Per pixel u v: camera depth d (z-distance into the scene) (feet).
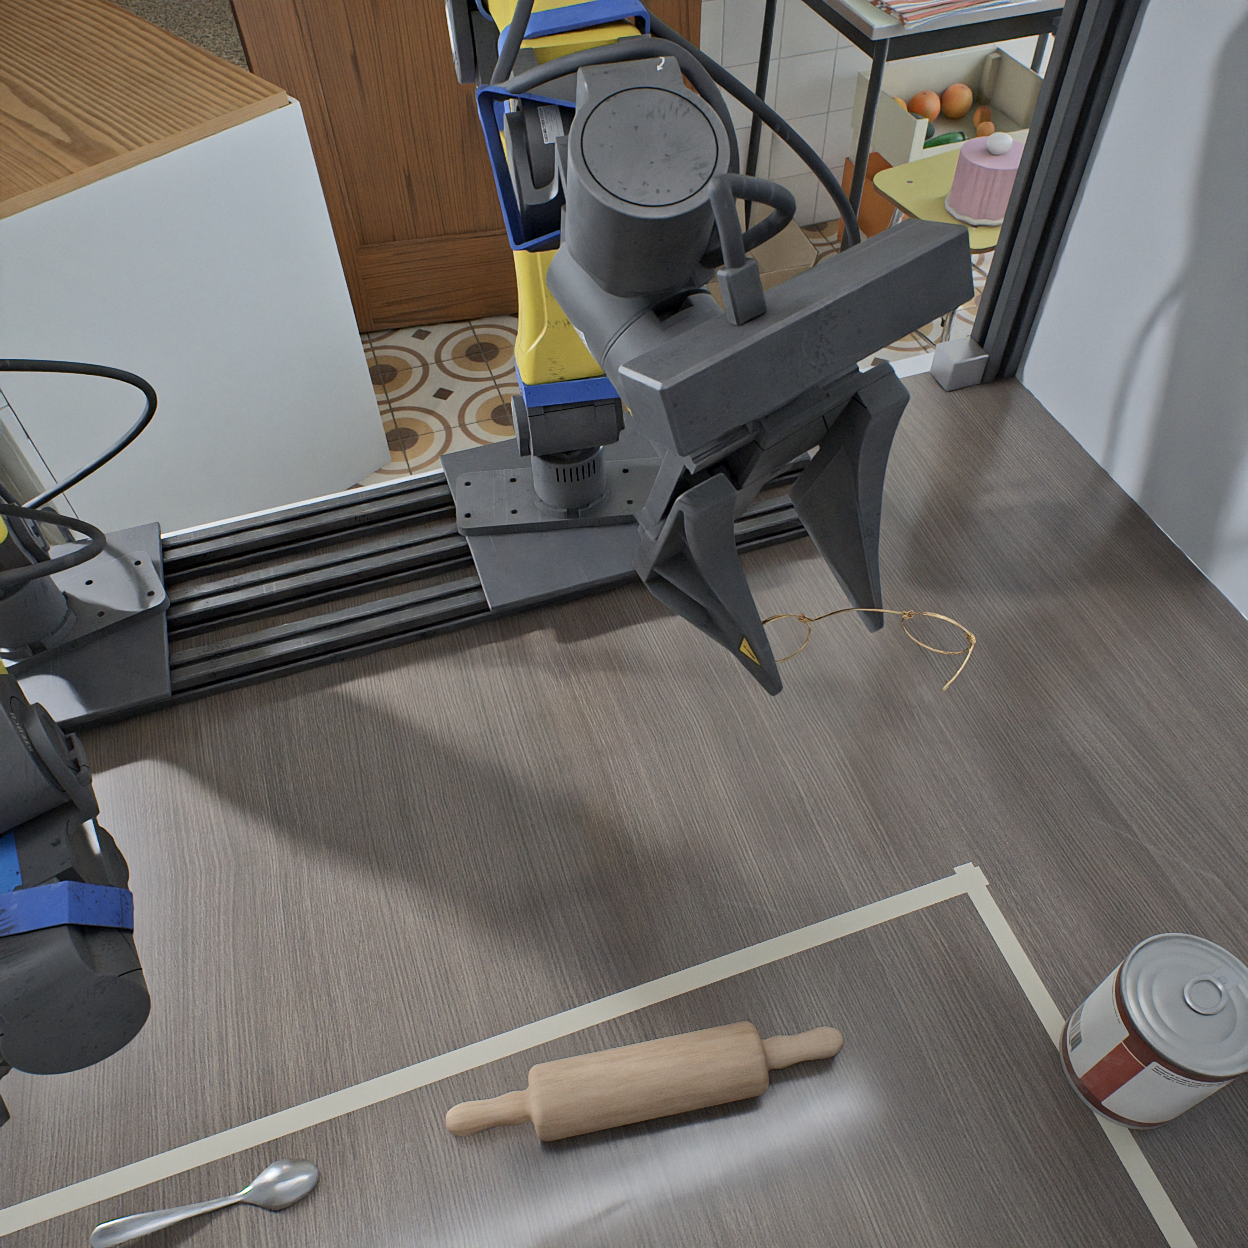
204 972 2.199
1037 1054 2.054
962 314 8.241
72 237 4.867
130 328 5.318
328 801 2.460
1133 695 2.604
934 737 2.537
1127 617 2.767
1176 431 2.817
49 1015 1.370
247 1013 2.141
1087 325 3.043
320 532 2.956
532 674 2.689
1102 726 2.546
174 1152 1.974
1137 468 3.000
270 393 6.181
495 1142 1.973
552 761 2.517
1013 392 3.387
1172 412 2.813
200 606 2.734
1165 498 2.924
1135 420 2.956
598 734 2.565
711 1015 2.117
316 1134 1.989
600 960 2.196
